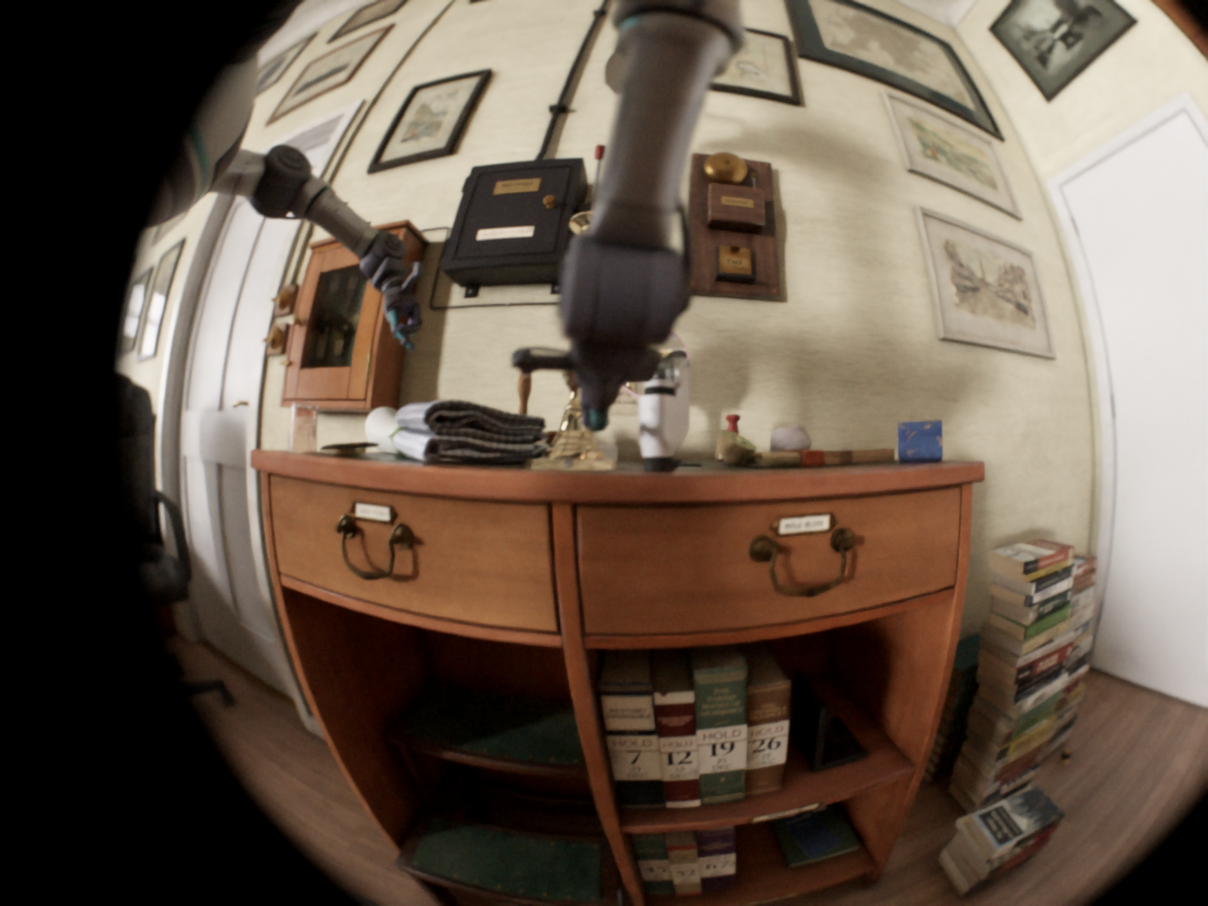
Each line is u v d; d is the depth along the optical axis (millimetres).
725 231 737
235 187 120
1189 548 524
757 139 806
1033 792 319
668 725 334
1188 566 512
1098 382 959
